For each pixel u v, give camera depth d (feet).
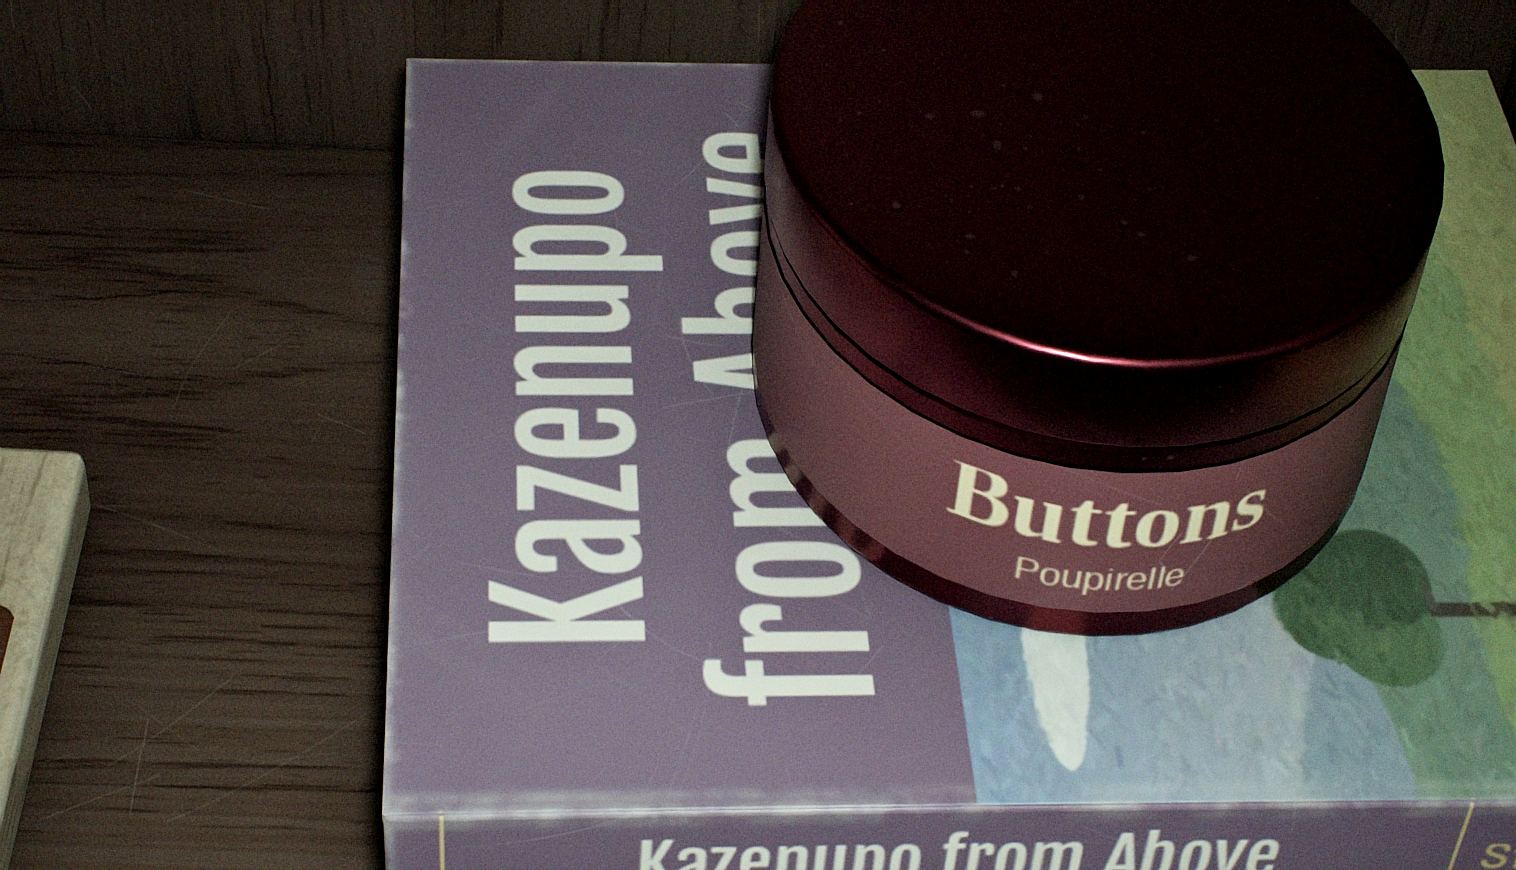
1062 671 1.515
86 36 2.048
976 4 1.580
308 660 1.770
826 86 1.521
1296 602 1.562
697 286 1.705
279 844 1.673
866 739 1.473
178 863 1.659
